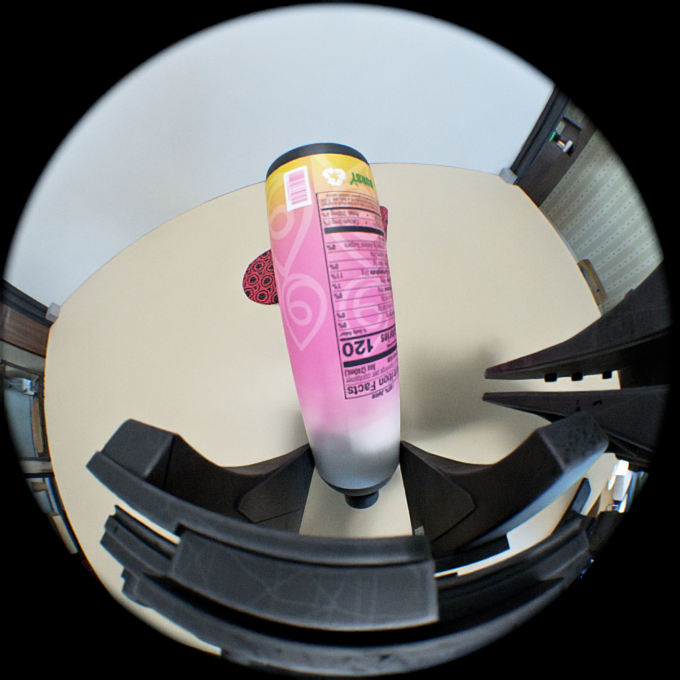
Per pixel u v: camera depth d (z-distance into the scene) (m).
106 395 0.200
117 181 0.157
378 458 0.097
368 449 0.094
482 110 0.194
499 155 0.314
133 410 0.199
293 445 0.200
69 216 0.127
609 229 0.654
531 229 0.319
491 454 0.195
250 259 0.262
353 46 0.095
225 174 0.271
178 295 0.247
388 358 0.090
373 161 0.337
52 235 0.116
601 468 0.158
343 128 0.252
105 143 0.085
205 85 0.104
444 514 0.051
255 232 0.276
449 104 0.197
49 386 0.185
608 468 0.152
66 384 0.195
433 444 0.202
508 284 0.264
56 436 0.156
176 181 0.233
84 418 0.183
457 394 0.217
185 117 0.137
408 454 0.101
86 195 0.129
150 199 0.232
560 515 0.147
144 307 0.242
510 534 0.154
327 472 0.104
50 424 0.159
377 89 0.178
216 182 0.277
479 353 0.231
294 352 0.092
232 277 0.254
